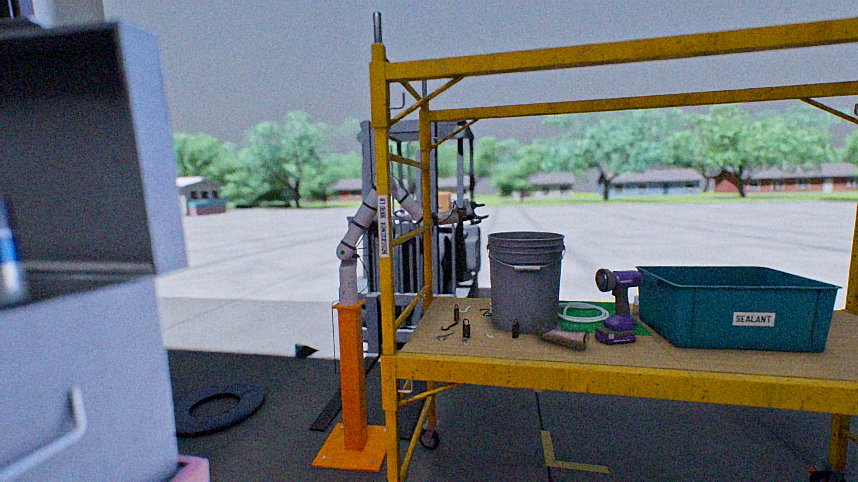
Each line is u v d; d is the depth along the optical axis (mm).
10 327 464
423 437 2111
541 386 1202
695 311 1273
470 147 4617
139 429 625
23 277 561
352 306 1992
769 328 1258
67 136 722
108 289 580
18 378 472
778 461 1983
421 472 1946
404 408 2463
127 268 680
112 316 581
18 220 777
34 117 729
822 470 1746
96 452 561
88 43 661
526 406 2513
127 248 738
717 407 2466
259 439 2241
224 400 2678
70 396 527
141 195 636
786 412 2403
